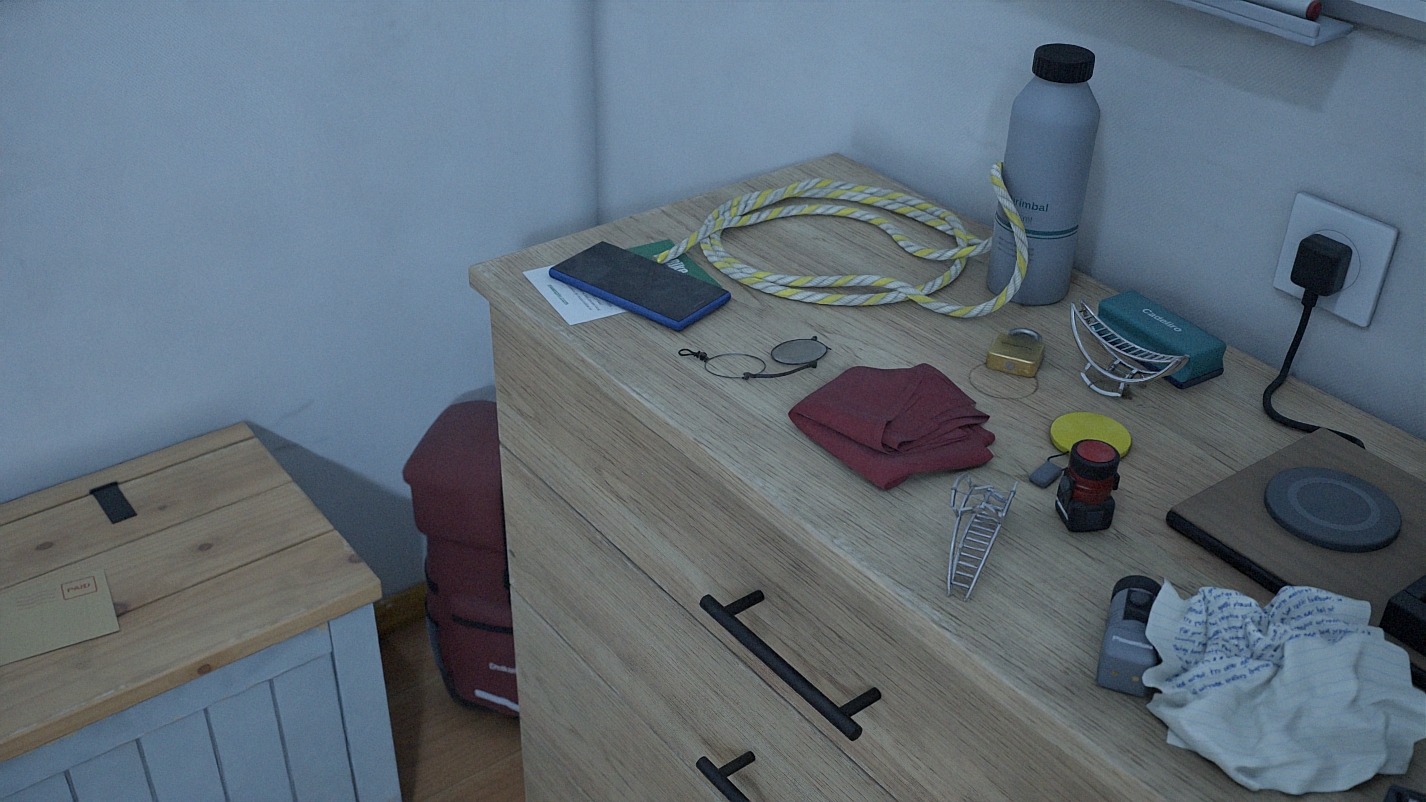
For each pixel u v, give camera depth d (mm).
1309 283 1089
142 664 1399
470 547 1781
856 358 1150
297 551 1550
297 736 1556
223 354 1726
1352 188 1071
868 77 1458
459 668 1861
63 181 1512
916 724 957
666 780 1316
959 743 924
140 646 1420
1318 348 1139
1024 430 1068
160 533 1571
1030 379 1129
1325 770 771
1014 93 1308
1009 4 1278
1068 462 1025
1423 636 842
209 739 1480
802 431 1051
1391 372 1095
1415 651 850
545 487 1319
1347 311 1098
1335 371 1134
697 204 1387
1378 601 887
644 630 1249
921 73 1395
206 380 1728
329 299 1784
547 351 1223
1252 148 1128
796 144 1587
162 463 1681
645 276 1236
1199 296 1216
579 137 1914
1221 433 1070
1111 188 1254
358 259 1784
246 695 1485
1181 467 1032
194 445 1713
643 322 1191
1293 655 792
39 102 1461
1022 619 890
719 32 1633
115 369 1647
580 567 1315
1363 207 1069
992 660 858
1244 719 796
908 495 996
